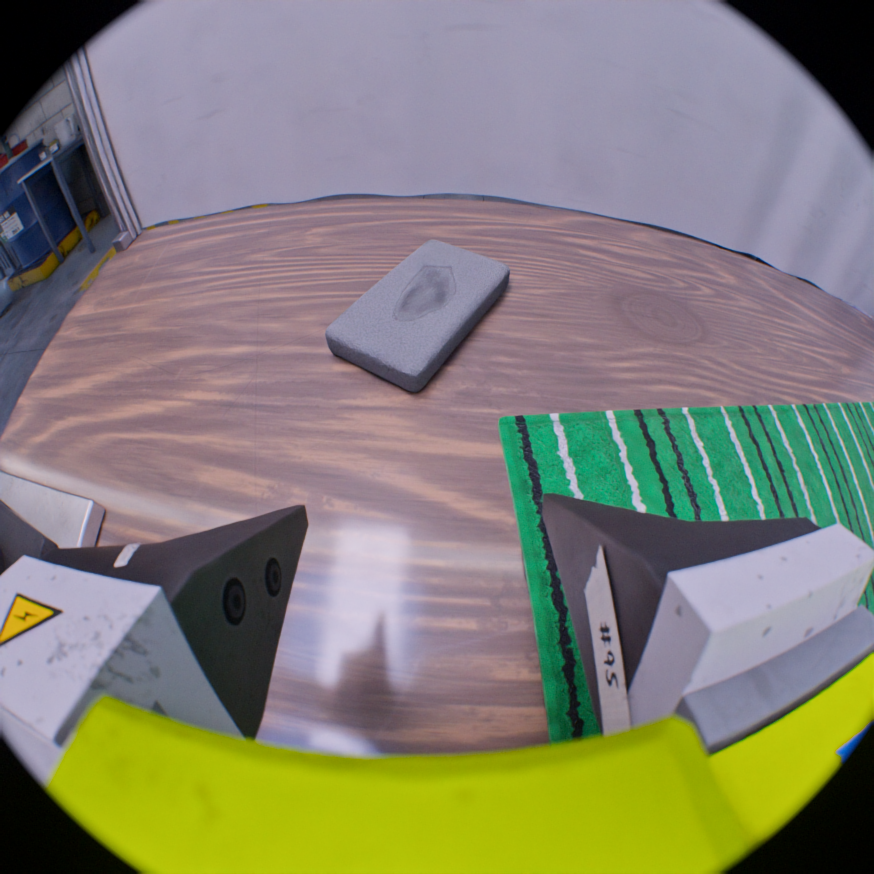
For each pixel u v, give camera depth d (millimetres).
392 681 159
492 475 211
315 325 269
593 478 205
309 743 142
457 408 233
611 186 329
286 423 228
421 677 161
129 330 279
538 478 206
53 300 1595
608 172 317
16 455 215
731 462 208
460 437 223
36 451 218
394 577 185
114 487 205
